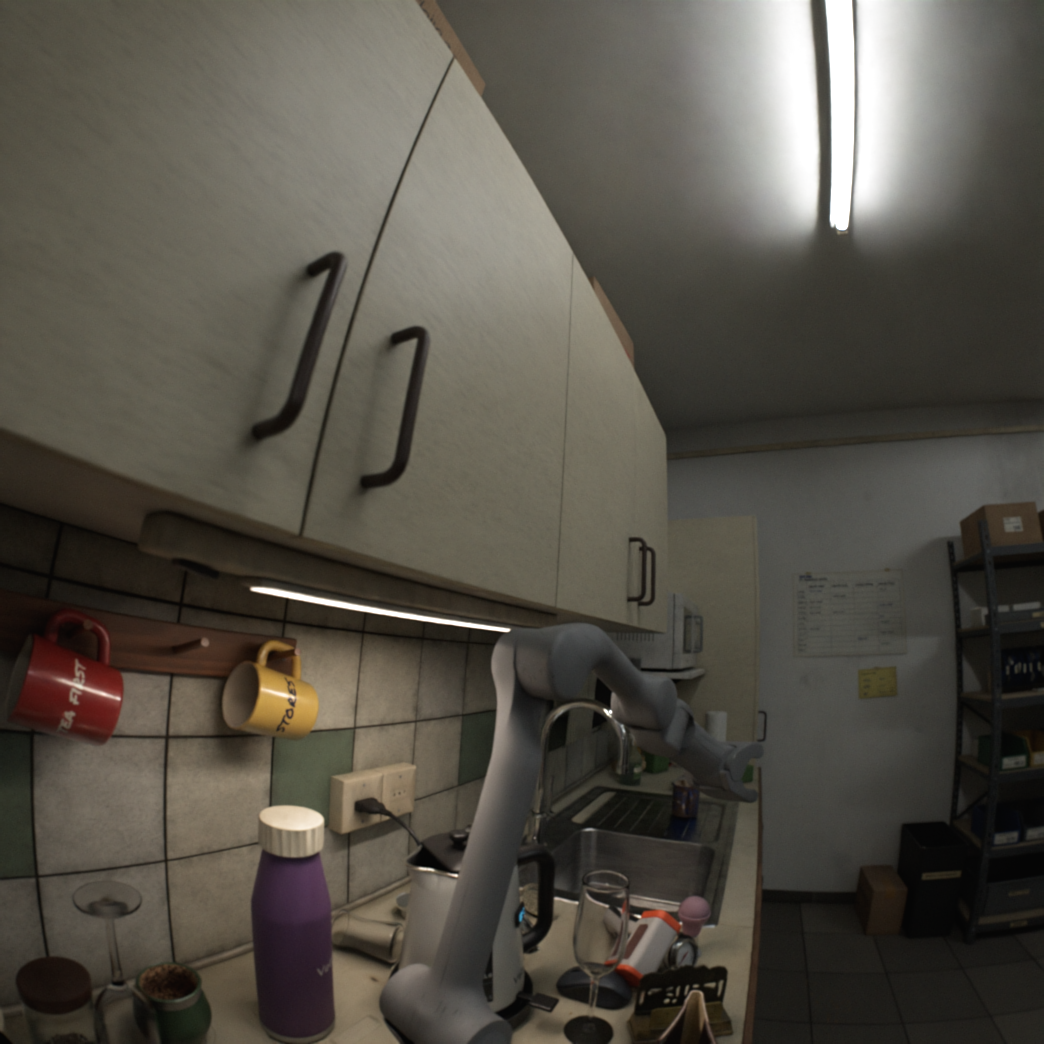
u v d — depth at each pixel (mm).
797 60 784
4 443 133
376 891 637
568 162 1210
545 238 656
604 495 819
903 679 1929
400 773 700
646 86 944
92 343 154
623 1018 381
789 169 1108
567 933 581
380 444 336
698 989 377
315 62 255
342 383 303
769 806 2041
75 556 340
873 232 1245
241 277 227
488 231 498
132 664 370
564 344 693
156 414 186
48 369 136
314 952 328
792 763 2062
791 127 974
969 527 1780
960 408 2100
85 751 317
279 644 509
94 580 356
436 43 399
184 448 200
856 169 1041
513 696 407
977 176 902
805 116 930
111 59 127
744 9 695
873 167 1016
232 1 179
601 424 832
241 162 216
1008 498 1868
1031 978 706
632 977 430
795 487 2456
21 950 183
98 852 297
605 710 957
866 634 2079
